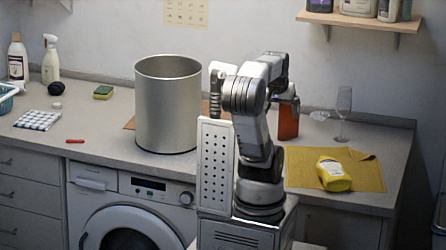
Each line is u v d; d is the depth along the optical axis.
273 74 2.144
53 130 3.109
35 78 3.686
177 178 2.776
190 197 2.800
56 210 3.075
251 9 3.263
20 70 3.593
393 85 3.089
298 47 3.218
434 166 3.092
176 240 2.862
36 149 3.006
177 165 2.811
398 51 3.043
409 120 3.075
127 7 3.500
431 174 3.105
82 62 3.666
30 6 3.703
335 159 2.705
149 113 2.874
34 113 3.243
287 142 2.989
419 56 3.018
